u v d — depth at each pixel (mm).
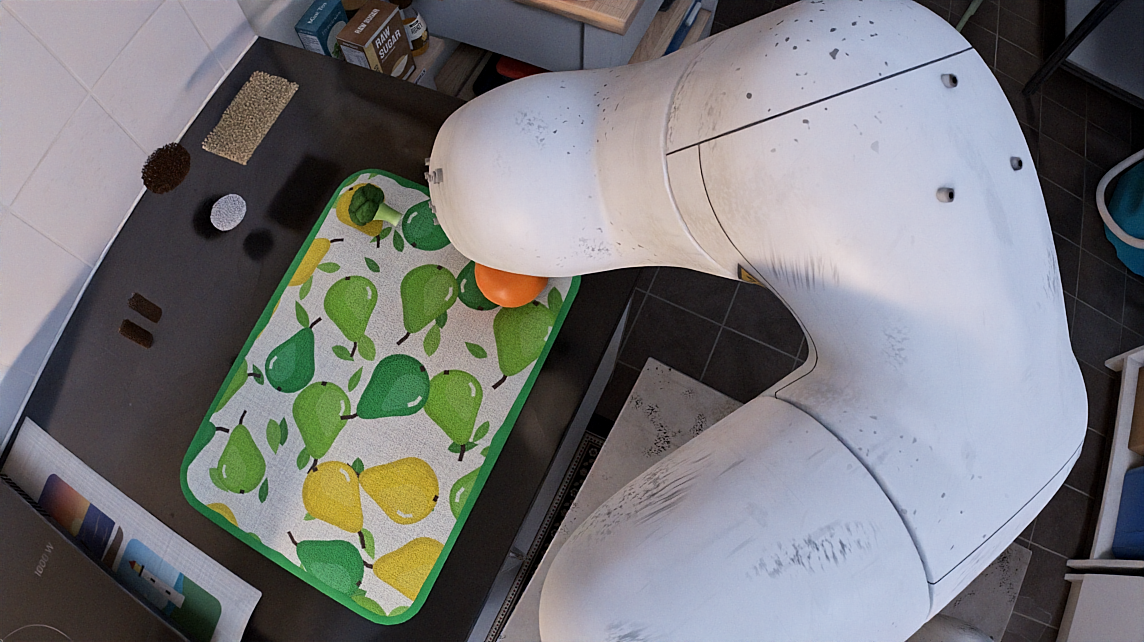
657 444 558
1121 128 1791
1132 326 1562
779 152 128
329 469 588
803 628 123
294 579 560
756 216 140
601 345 628
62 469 588
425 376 614
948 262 119
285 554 564
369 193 628
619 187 206
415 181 686
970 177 115
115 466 592
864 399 145
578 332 632
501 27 929
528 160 218
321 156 700
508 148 220
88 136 577
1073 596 1315
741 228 148
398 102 720
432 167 314
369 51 805
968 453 131
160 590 551
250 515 573
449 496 579
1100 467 1436
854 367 148
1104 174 1729
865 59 116
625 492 160
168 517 576
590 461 1474
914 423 136
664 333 1574
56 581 487
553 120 219
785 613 124
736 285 1610
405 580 556
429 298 638
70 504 576
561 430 603
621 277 649
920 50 115
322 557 562
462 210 245
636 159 187
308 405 606
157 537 568
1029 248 121
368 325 631
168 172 625
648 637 127
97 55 541
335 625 548
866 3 121
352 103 722
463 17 941
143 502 580
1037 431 132
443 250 655
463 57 1267
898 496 130
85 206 614
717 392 571
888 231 121
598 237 235
